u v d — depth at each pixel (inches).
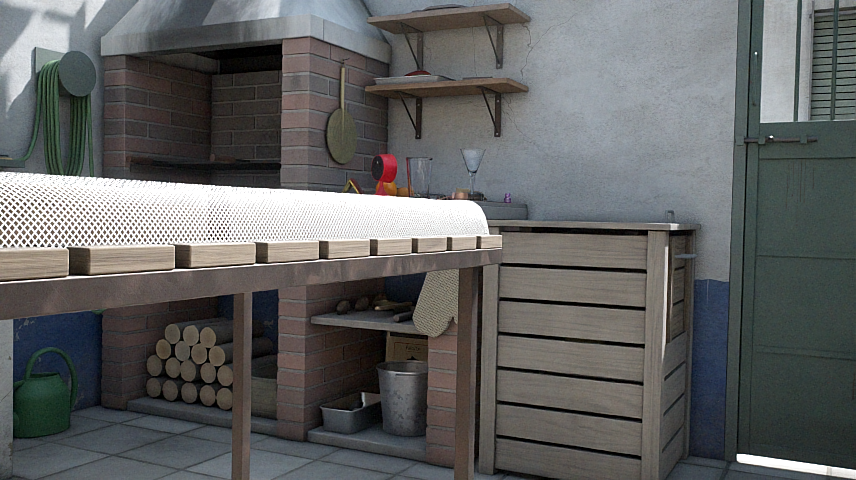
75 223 23.57
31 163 120.99
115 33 128.66
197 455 106.95
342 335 121.73
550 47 119.41
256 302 144.58
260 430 117.90
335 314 116.93
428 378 104.64
